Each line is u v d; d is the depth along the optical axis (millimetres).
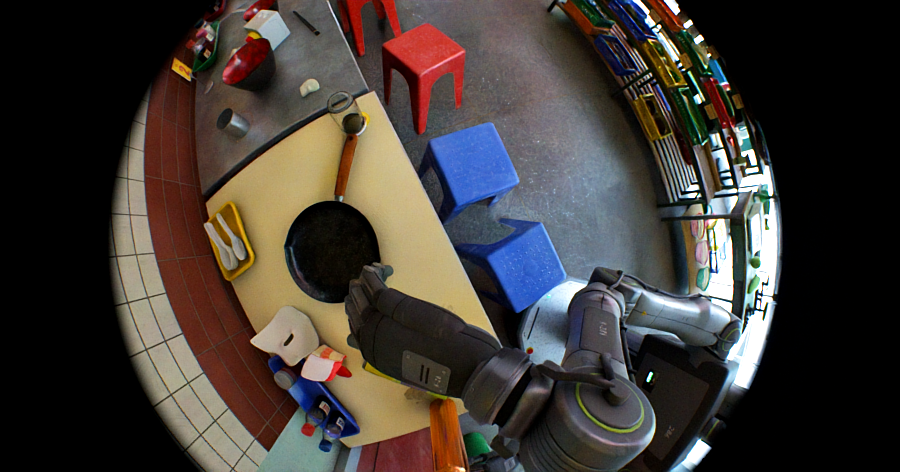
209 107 371
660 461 218
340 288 439
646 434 56
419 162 1158
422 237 463
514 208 1225
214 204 398
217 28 300
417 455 764
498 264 755
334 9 1014
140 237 189
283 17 377
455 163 724
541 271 773
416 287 466
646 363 421
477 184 735
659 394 335
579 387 96
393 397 472
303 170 427
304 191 430
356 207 445
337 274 440
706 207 1258
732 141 637
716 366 218
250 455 221
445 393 146
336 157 434
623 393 77
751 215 585
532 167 1227
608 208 1302
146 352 137
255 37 311
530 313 990
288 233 398
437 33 687
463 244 1113
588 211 1282
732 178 727
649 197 1354
